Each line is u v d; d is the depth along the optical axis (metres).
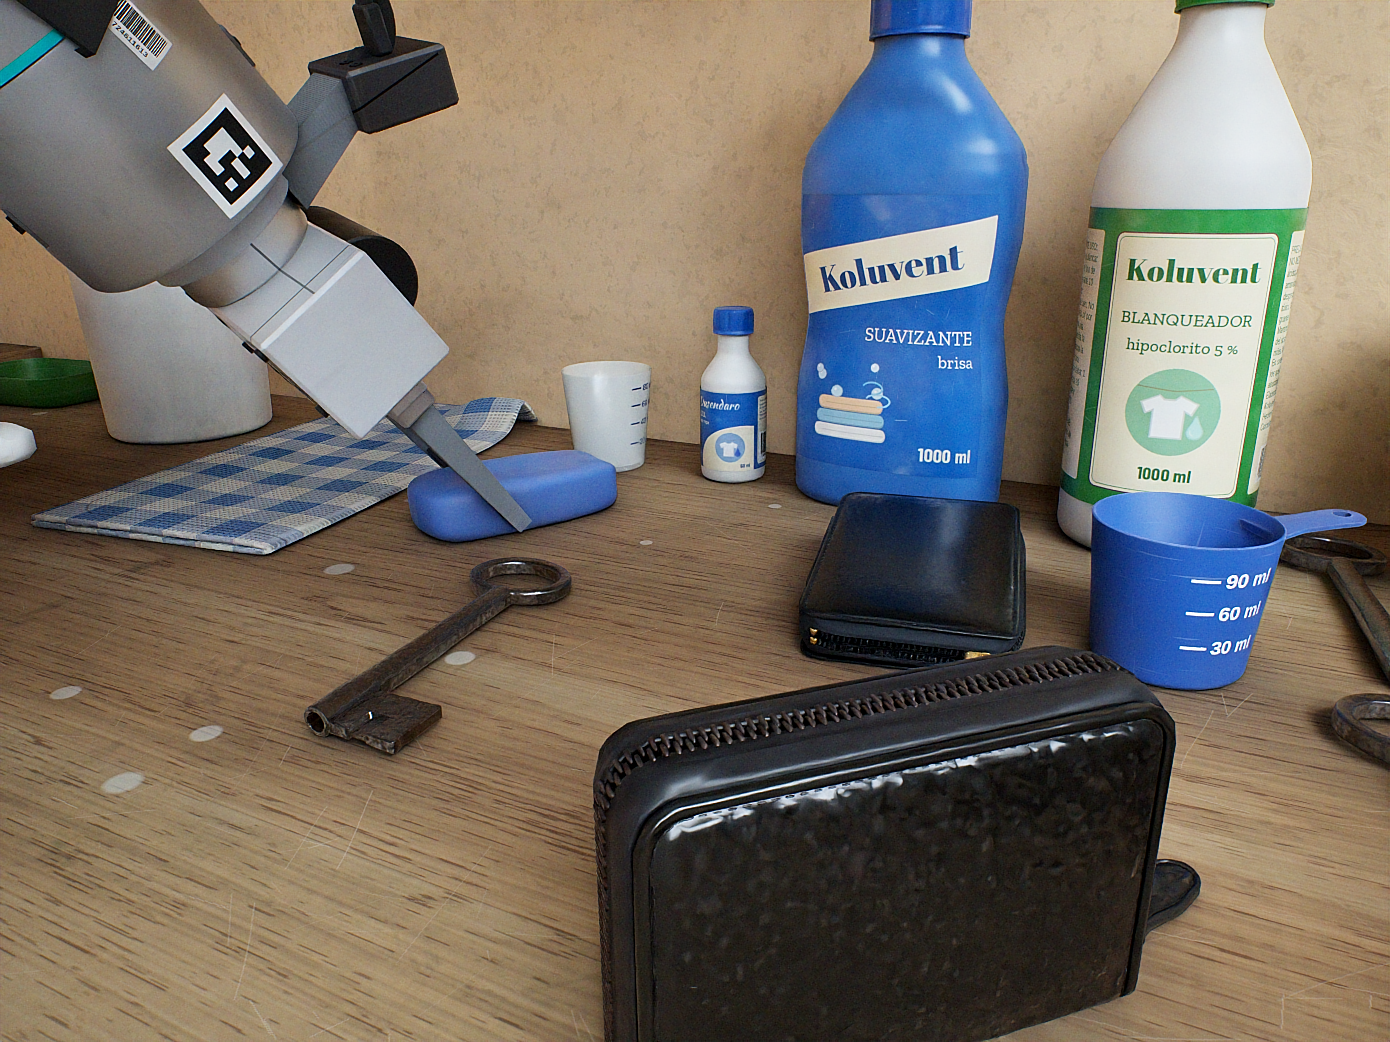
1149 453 0.442
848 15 0.555
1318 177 0.482
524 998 0.220
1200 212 0.406
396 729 0.314
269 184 0.347
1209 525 0.374
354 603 0.425
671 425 0.684
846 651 0.369
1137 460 0.445
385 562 0.470
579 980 0.225
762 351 0.638
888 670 0.363
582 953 0.232
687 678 0.359
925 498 0.448
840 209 0.490
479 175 0.694
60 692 0.354
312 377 0.366
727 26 0.587
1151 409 0.436
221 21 0.756
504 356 0.730
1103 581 0.353
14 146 0.303
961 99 0.459
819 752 0.173
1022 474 0.587
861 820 0.172
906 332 0.492
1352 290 0.489
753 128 0.598
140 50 0.307
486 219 0.702
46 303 0.953
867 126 0.477
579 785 0.297
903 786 0.174
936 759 0.176
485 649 0.383
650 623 0.403
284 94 0.750
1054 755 0.184
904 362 0.496
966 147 0.457
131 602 0.429
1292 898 0.248
